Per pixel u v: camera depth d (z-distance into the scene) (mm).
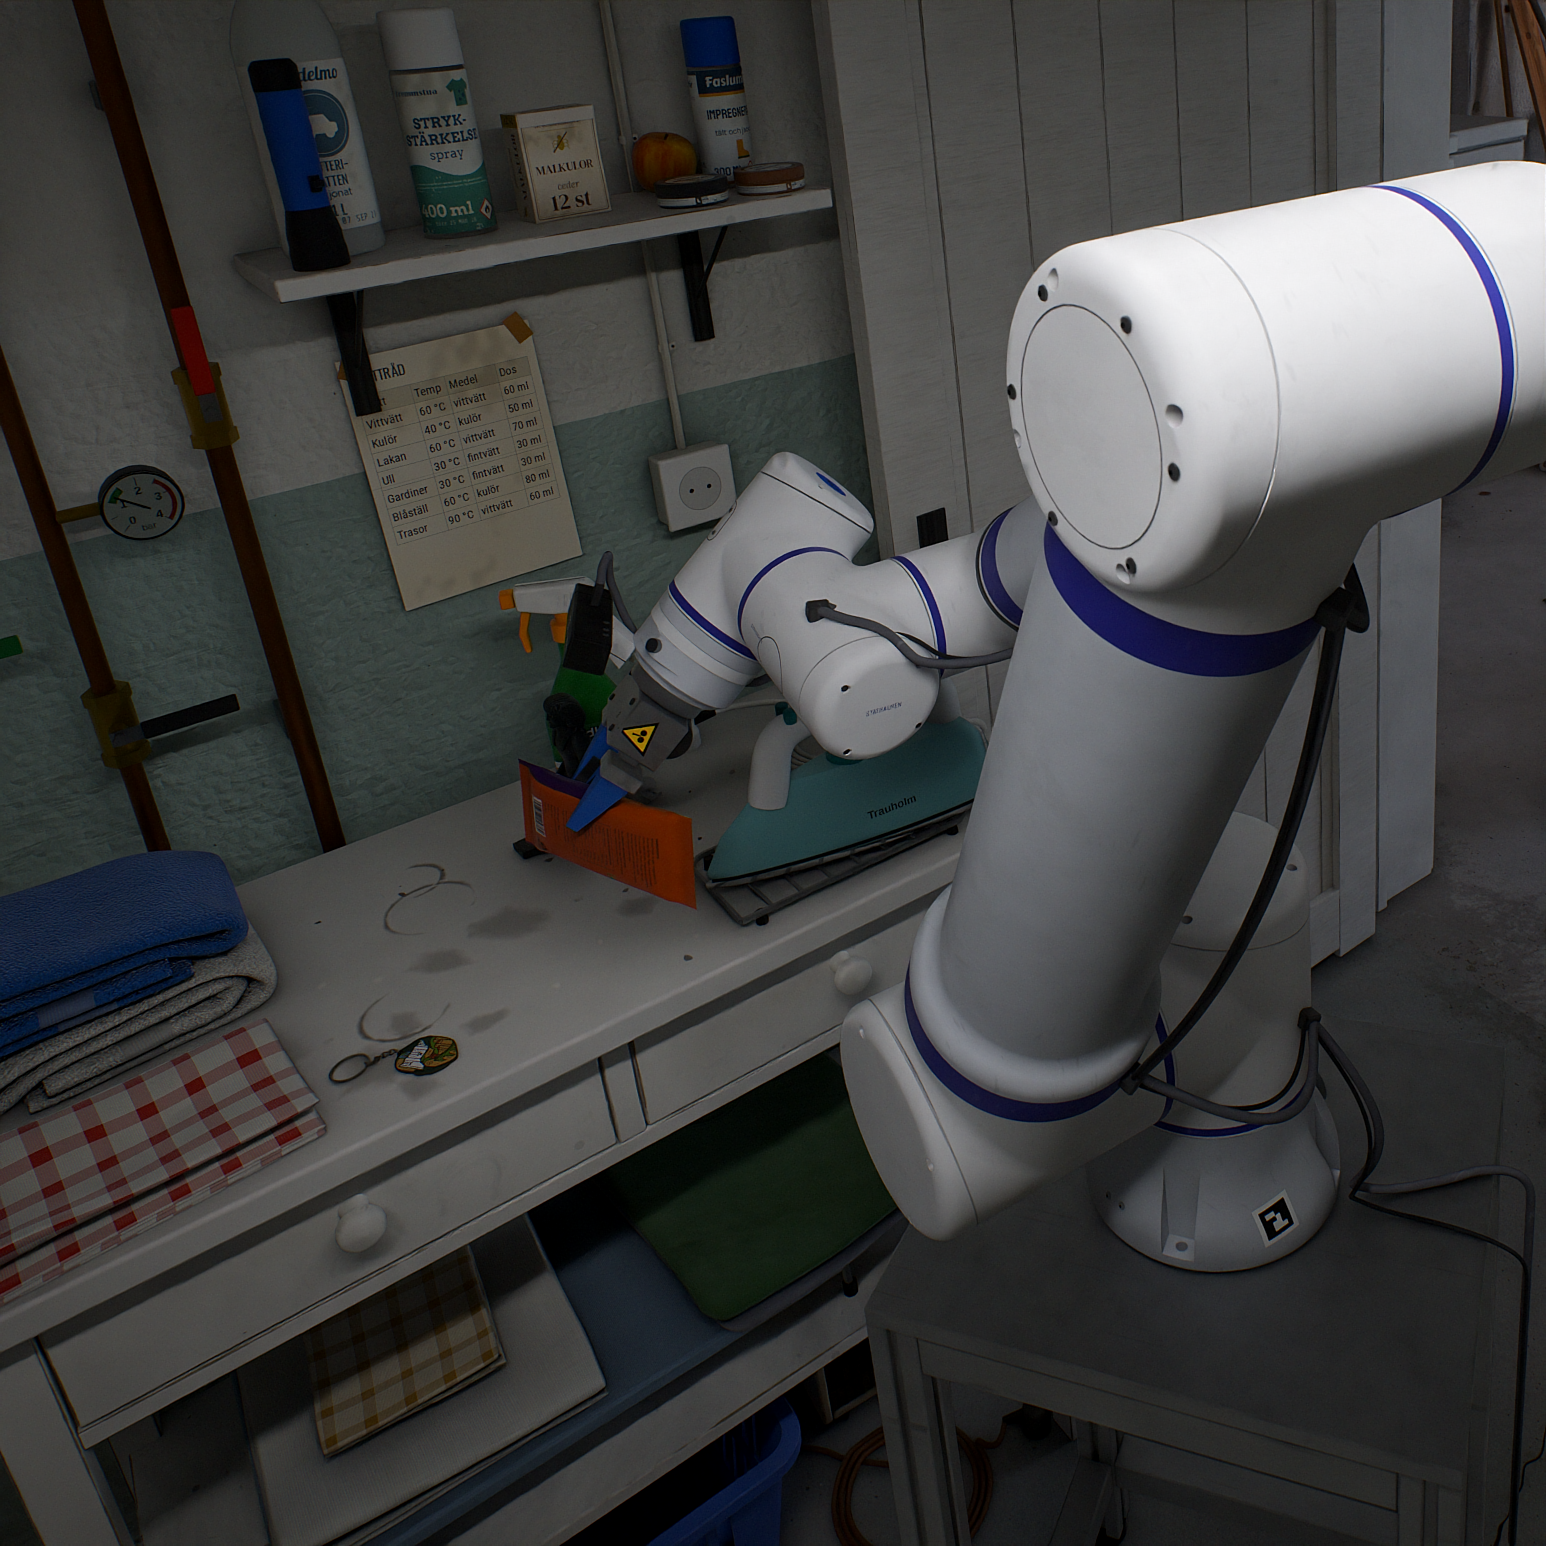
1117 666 599
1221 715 613
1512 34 5624
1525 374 554
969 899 783
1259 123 1915
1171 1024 961
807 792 1304
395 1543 1214
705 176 1432
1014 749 686
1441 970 2447
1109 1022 819
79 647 1277
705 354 1646
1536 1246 1925
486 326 1492
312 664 1465
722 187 1412
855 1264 1540
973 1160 884
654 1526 1653
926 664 995
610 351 1578
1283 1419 938
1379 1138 1042
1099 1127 927
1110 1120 940
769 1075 1311
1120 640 590
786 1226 1451
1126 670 598
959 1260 1071
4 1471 1470
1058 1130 876
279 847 1489
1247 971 981
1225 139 1882
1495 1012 2344
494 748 1604
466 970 1230
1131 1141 1064
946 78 1591
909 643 1001
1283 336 494
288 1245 1072
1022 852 713
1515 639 3560
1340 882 2424
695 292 1610
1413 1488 916
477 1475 1262
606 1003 1177
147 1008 1145
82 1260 965
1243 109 1891
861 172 1532
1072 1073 839
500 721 1602
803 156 1661
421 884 1355
